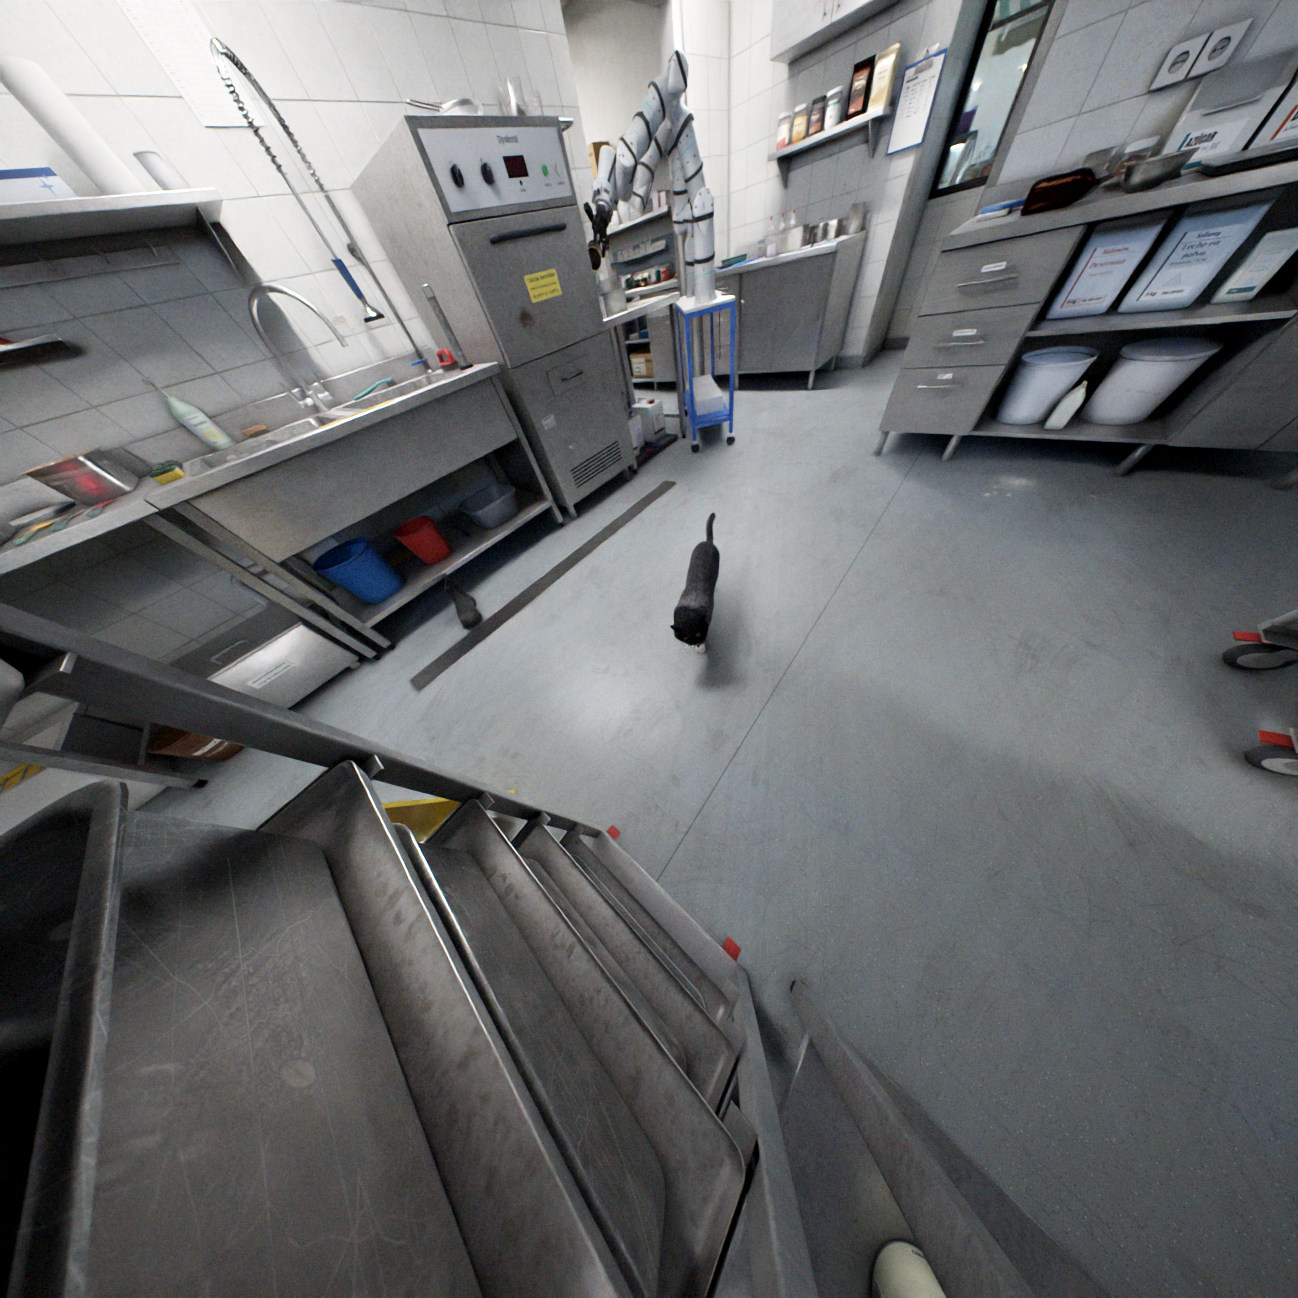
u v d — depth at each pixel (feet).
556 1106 0.615
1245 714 2.732
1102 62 3.962
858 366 10.182
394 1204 0.375
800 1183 1.407
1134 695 2.979
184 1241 0.273
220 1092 0.351
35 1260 0.223
